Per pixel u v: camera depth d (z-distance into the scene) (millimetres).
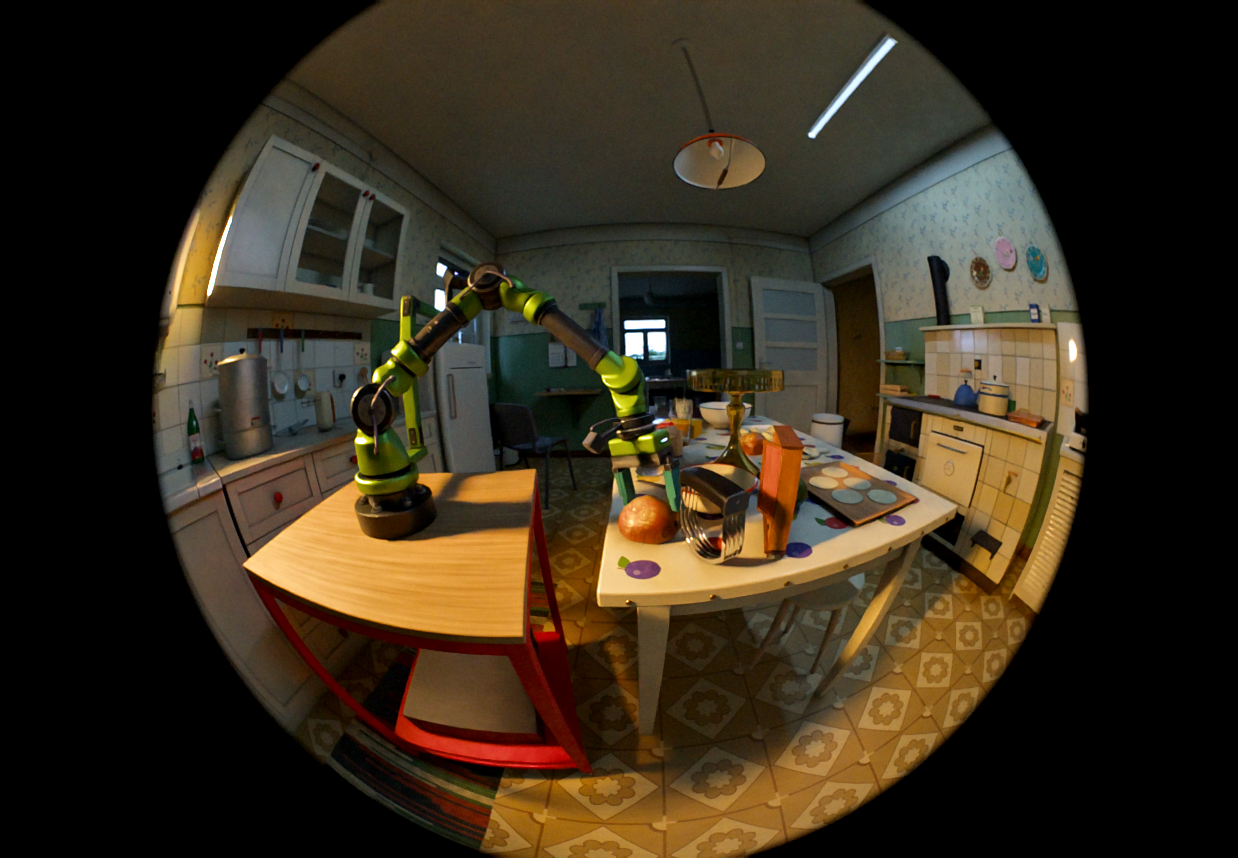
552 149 1632
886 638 542
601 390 3097
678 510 445
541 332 3255
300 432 761
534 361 3299
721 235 3020
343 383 1145
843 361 3130
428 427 1345
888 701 257
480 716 360
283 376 706
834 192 1800
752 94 949
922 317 1417
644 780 295
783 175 1787
